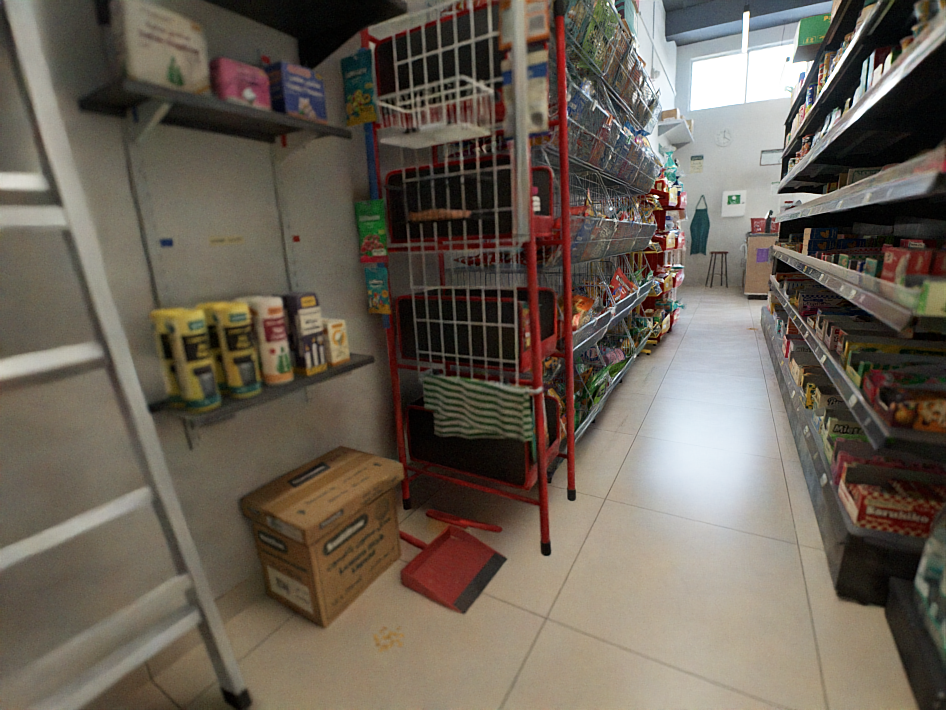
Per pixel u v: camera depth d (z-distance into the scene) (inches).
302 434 51.20
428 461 60.33
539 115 37.52
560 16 48.81
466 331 52.07
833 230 93.96
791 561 49.15
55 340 30.92
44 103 24.23
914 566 39.54
